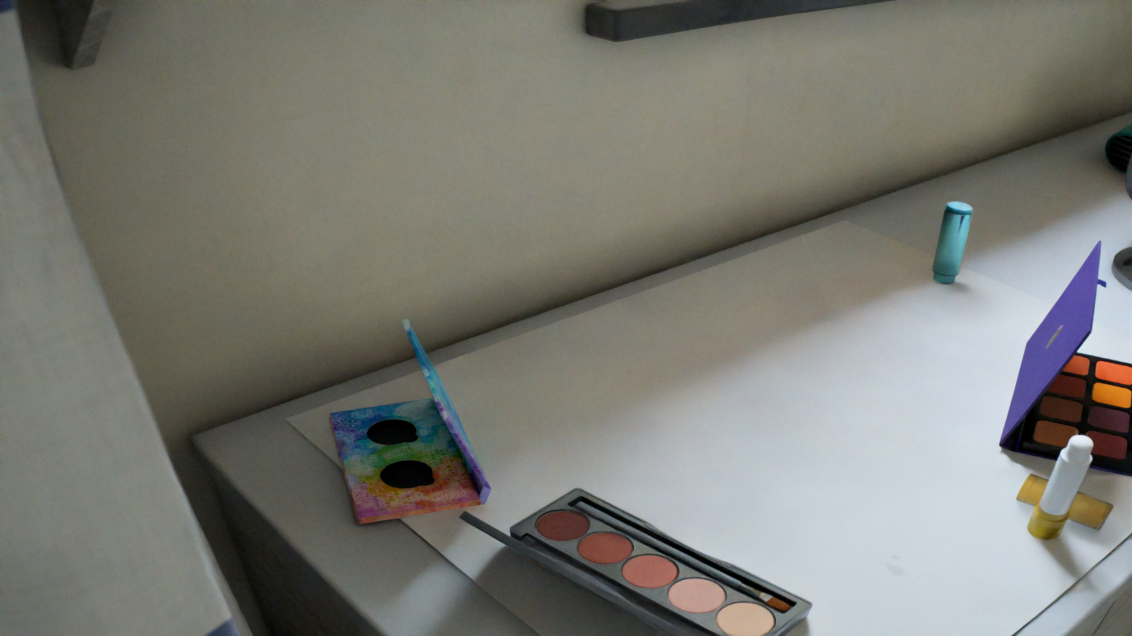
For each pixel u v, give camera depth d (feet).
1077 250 2.744
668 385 2.179
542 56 2.116
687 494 1.872
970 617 1.574
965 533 1.754
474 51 2.013
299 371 2.171
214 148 1.797
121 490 0.685
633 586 1.625
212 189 1.838
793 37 2.527
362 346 2.238
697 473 1.924
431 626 1.599
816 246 2.742
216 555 2.288
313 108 1.874
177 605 0.764
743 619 1.559
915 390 2.148
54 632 0.698
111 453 0.668
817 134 2.780
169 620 0.762
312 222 2.004
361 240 2.095
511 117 2.154
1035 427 1.992
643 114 2.368
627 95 2.309
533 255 2.396
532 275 2.427
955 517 1.793
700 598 1.602
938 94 3.034
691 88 2.414
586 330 2.375
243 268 1.964
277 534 1.804
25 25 1.466
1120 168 3.304
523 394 2.156
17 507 0.633
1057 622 1.553
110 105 1.635
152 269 1.846
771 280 2.577
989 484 1.870
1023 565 1.673
